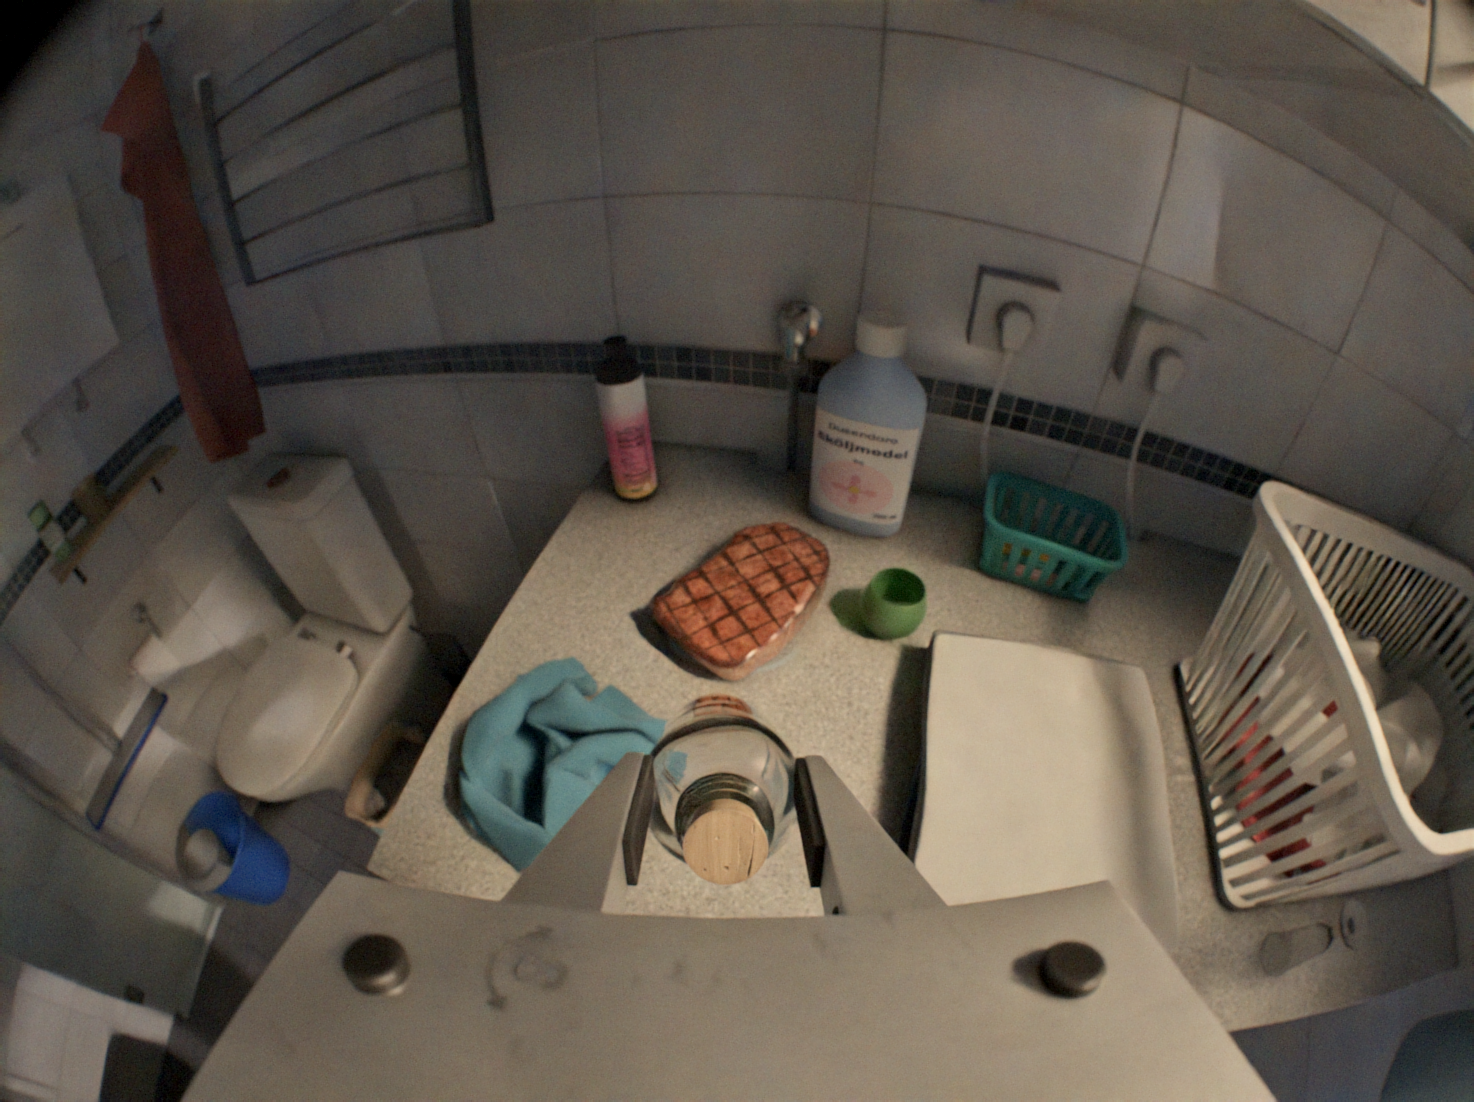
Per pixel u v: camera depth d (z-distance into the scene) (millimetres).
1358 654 409
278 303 668
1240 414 533
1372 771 216
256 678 994
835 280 568
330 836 1207
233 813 1049
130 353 615
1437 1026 195
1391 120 112
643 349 683
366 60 356
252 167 454
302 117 405
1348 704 250
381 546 1064
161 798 862
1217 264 415
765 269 573
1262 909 364
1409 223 246
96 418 575
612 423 608
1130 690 478
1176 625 591
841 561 639
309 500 834
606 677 533
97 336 460
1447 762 386
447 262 608
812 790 114
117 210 404
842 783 115
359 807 1027
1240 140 300
